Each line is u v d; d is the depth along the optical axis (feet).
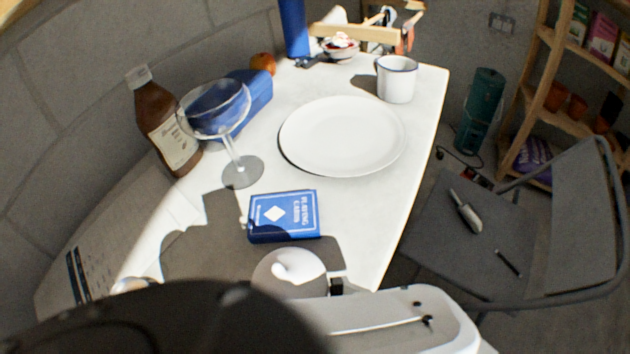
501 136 4.074
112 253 0.984
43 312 0.686
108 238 1.052
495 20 2.746
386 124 1.338
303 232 0.917
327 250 0.920
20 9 0.340
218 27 1.769
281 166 1.260
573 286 0.649
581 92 2.362
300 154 1.249
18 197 0.712
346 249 0.913
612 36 0.988
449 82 4.273
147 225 1.091
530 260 1.467
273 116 1.587
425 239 1.833
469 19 3.130
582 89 2.313
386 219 0.976
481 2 2.761
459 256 1.674
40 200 0.880
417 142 1.259
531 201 3.308
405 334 0.313
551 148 3.211
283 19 1.913
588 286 0.548
